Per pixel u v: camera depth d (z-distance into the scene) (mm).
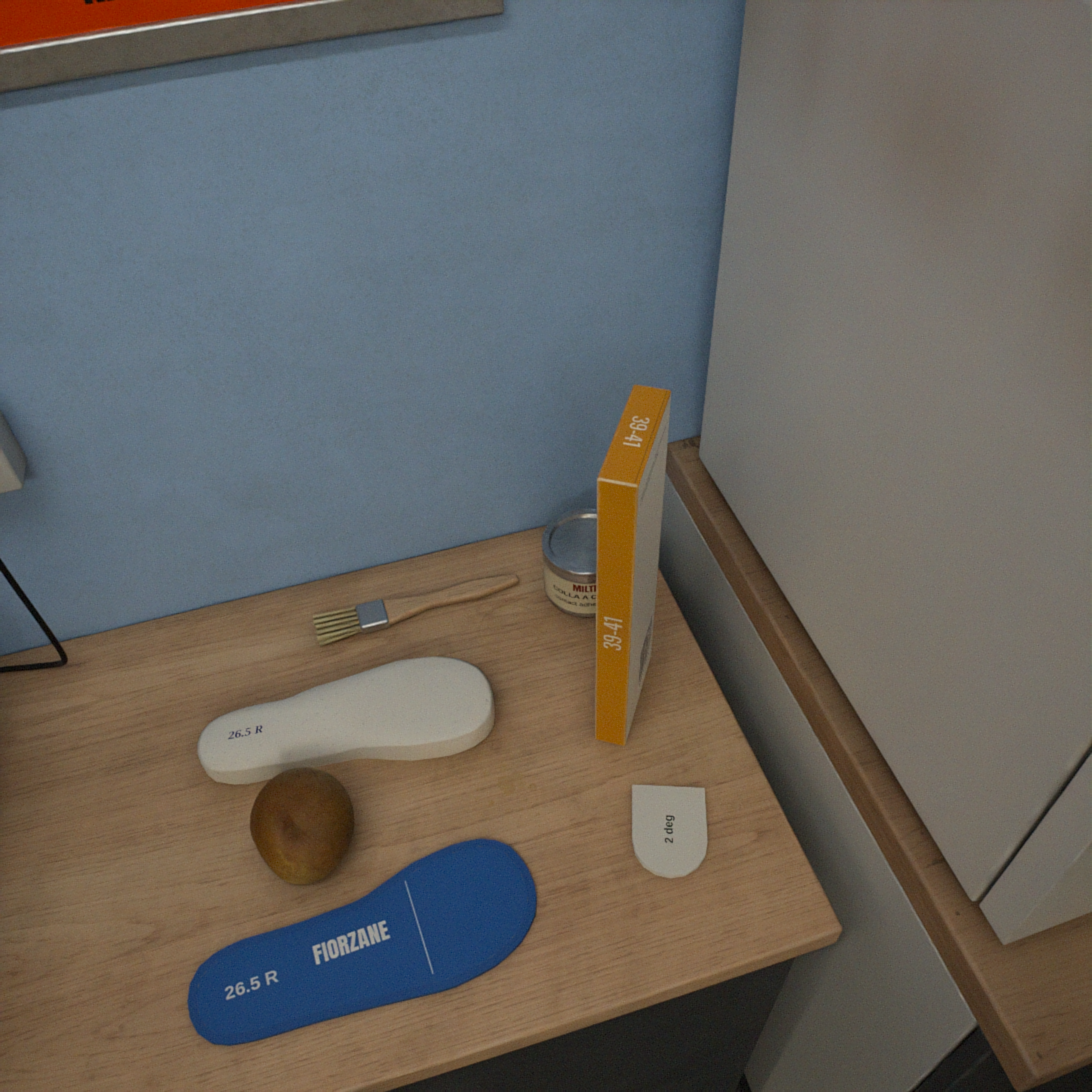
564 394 938
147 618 985
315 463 908
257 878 790
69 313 735
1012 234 469
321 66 664
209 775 847
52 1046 702
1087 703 496
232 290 762
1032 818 568
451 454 950
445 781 846
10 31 587
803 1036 1033
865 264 602
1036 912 596
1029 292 468
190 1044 702
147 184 685
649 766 850
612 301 877
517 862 789
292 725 854
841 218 616
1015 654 547
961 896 678
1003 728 575
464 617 971
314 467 911
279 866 744
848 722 780
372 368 853
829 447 706
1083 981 634
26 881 792
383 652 945
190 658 947
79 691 924
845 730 775
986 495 540
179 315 764
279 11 620
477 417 927
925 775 680
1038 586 514
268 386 834
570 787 838
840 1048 930
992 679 575
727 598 949
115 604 959
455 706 861
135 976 737
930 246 534
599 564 696
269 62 652
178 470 868
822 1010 955
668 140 780
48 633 866
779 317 733
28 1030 710
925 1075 762
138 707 909
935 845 705
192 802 839
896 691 693
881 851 746
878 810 732
